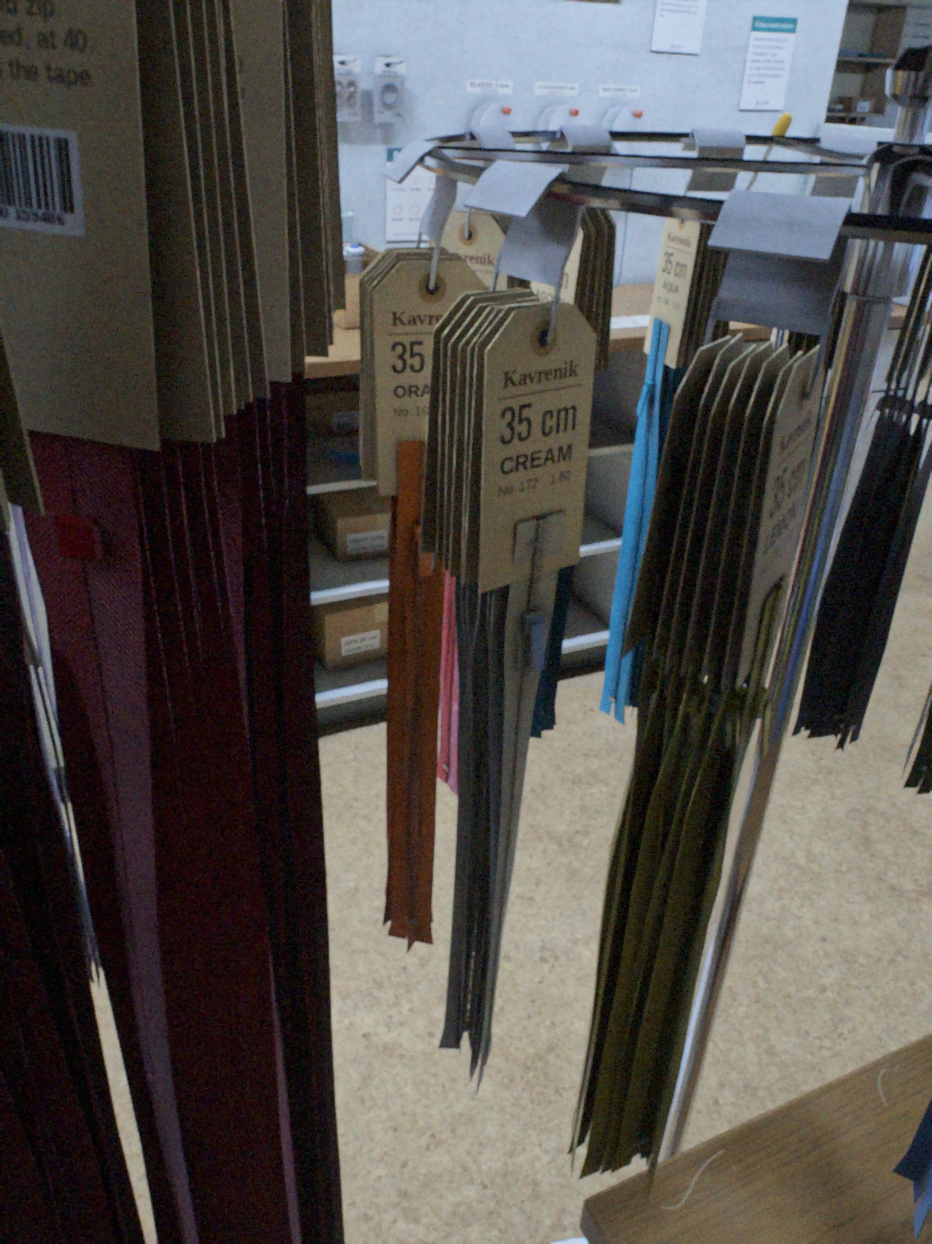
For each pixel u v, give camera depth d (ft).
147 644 0.801
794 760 7.649
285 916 1.312
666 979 1.619
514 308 1.303
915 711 8.314
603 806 7.081
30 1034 0.824
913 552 11.153
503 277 2.107
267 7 0.740
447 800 7.073
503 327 1.278
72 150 0.602
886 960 5.935
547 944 5.942
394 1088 5.068
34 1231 0.914
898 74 1.610
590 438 7.714
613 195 1.158
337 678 7.754
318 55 0.863
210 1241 1.236
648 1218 2.006
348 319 6.861
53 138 0.602
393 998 5.556
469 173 1.348
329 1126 1.767
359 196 7.467
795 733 3.150
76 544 0.733
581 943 5.959
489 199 1.271
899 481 2.693
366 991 5.591
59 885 0.795
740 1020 5.516
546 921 6.103
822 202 1.040
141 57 0.594
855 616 2.901
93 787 0.868
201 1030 1.059
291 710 1.245
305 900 1.407
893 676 8.794
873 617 2.855
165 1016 0.937
